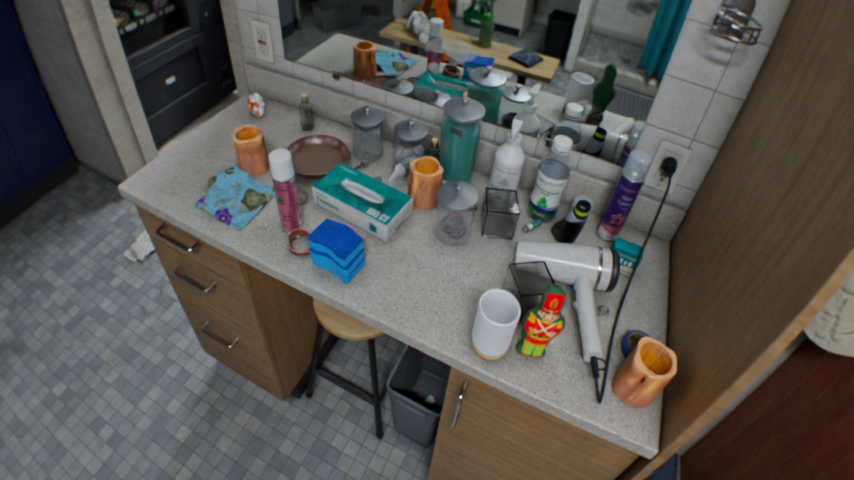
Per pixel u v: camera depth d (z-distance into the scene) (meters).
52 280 1.888
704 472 1.310
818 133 0.498
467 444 1.038
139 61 2.276
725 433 1.274
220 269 1.101
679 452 1.522
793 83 0.604
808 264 0.451
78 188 2.335
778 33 0.705
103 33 1.861
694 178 0.951
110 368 1.627
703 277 0.771
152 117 2.477
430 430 1.389
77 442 1.415
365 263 0.946
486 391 0.860
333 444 1.509
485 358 0.800
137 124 2.200
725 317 0.630
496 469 1.049
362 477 1.440
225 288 1.157
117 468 1.376
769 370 1.138
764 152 0.657
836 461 0.737
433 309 0.874
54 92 2.158
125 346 1.699
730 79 0.804
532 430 0.869
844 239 0.392
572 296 0.917
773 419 1.049
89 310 1.799
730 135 0.841
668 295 0.941
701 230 0.858
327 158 1.188
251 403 1.588
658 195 1.016
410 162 1.046
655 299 0.923
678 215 0.999
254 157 1.096
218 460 1.437
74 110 2.155
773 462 0.978
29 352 1.627
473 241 1.011
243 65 1.383
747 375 0.522
